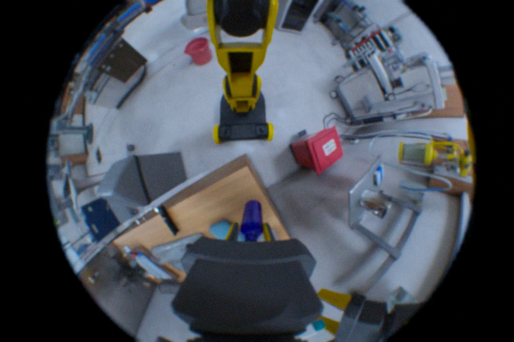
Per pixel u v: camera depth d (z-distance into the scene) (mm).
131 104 672
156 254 223
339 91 975
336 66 1093
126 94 564
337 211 460
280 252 61
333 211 478
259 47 192
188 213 224
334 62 1074
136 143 809
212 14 72
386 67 332
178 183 850
